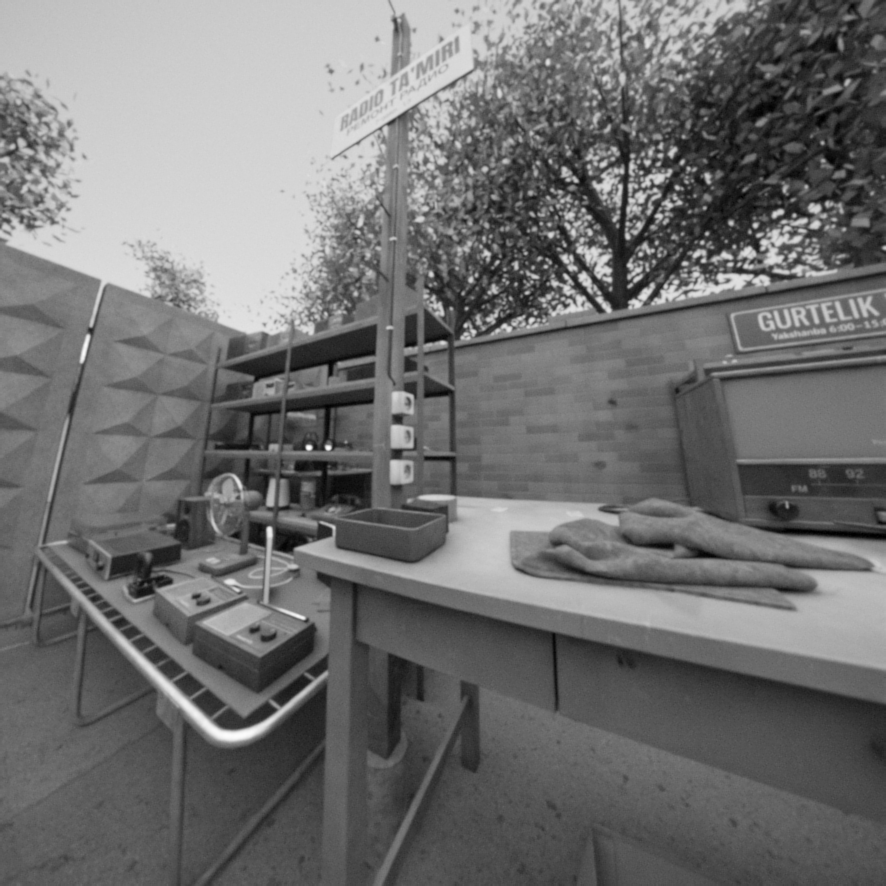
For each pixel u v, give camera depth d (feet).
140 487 5.840
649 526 1.222
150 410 6.126
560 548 1.072
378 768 1.898
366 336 5.289
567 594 0.905
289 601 2.925
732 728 0.700
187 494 6.602
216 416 7.347
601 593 0.902
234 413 7.806
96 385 5.388
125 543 3.739
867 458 1.334
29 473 4.529
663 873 1.460
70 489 4.935
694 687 0.751
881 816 0.563
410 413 2.548
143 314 6.140
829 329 5.219
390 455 2.413
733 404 1.631
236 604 2.512
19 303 4.541
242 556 3.886
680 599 0.834
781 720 0.662
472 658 1.056
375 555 1.306
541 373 7.833
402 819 1.907
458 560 1.243
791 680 0.582
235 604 2.505
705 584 0.898
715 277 13.316
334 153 3.654
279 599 2.959
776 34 9.587
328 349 5.920
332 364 6.569
